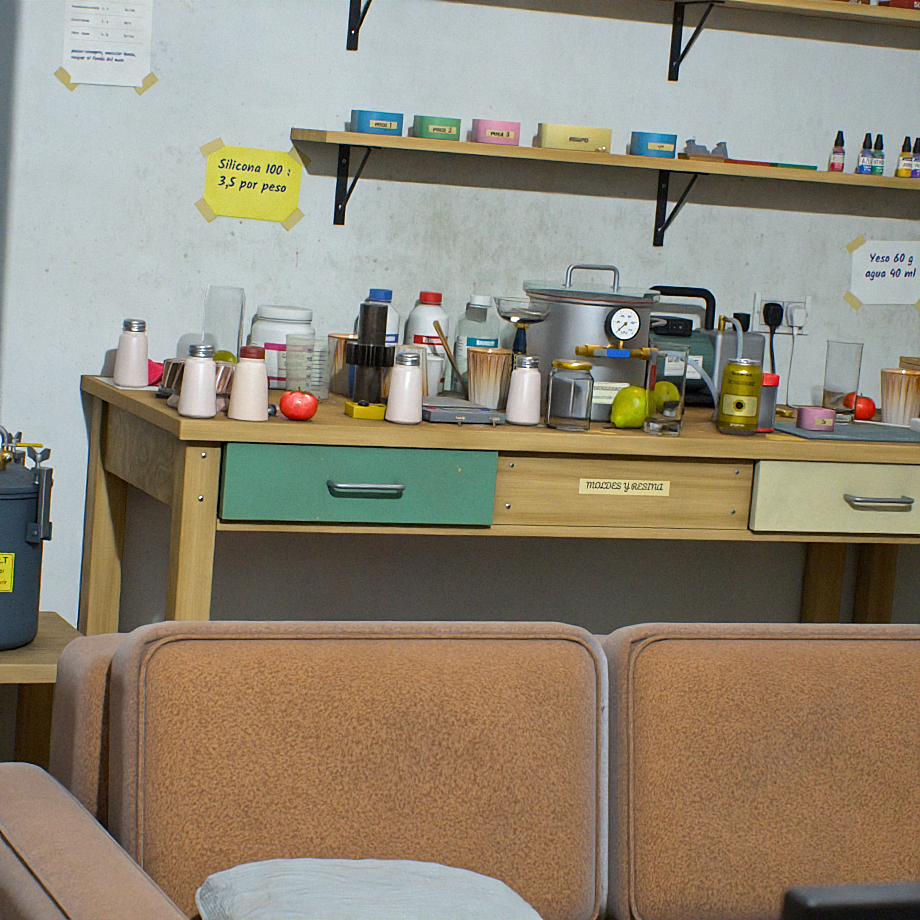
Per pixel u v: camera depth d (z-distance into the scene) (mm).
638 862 2872
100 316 4407
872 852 2954
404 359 4034
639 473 4184
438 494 4036
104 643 2799
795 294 4906
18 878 2494
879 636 3012
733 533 4265
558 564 4801
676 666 2885
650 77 4727
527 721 2794
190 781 2649
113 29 4343
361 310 4243
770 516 4265
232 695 2673
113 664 2706
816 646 2968
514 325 4242
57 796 2691
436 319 4535
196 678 2663
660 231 4761
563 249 4712
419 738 2738
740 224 4840
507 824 2786
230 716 2670
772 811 2917
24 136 4314
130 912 2319
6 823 2613
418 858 2741
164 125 4401
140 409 4057
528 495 4115
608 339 4293
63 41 4316
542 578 4793
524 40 4624
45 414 4396
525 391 4155
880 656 2989
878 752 2964
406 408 4036
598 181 4718
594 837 2856
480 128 4486
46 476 4026
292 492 3945
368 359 4227
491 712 2771
